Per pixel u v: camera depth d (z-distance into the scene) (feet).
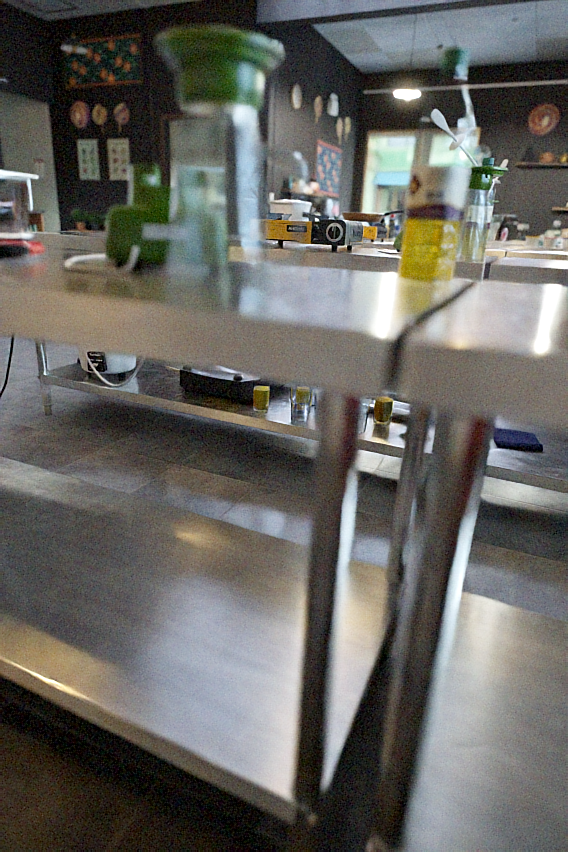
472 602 3.409
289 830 2.261
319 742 2.034
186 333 1.589
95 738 3.118
